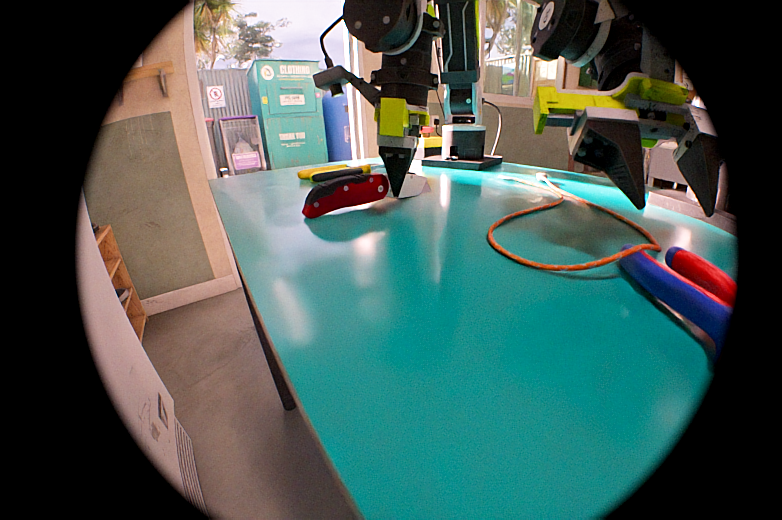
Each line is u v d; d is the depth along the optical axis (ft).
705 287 0.495
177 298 4.404
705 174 0.548
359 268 0.657
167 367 3.242
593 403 0.322
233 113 16.851
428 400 0.341
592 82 8.883
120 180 3.458
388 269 0.650
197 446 2.359
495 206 1.100
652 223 0.910
